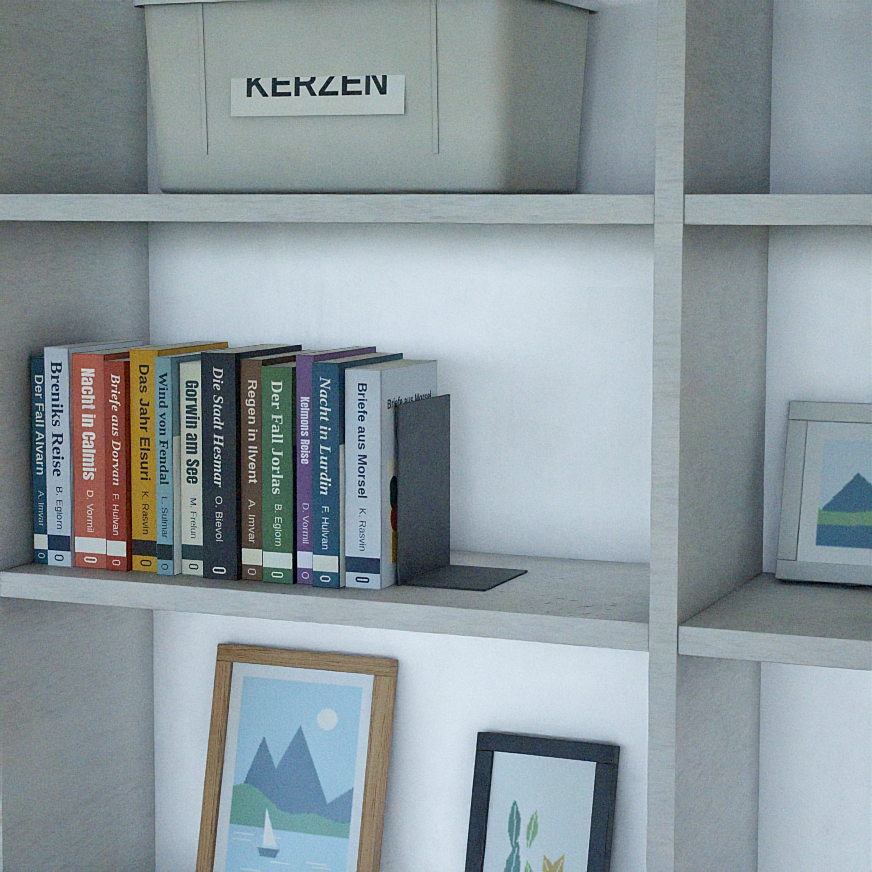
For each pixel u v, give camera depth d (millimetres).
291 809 1988
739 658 1584
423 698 1973
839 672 1820
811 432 1791
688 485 1611
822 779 1835
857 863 1830
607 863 1882
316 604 1716
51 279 1886
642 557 1878
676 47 1557
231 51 1727
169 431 1795
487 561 1885
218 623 2049
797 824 1847
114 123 1972
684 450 1597
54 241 1888
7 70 1812
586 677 1909
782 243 1803
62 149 1894
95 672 1982
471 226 1910
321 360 1759
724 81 1656
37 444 1858
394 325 1949
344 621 1708
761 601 1698
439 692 1966
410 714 1980
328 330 1975
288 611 1727
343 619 1708
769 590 1747
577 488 1895
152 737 2084
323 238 1968
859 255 1780
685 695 1628
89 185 1937
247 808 2005
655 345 1584
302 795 1985
